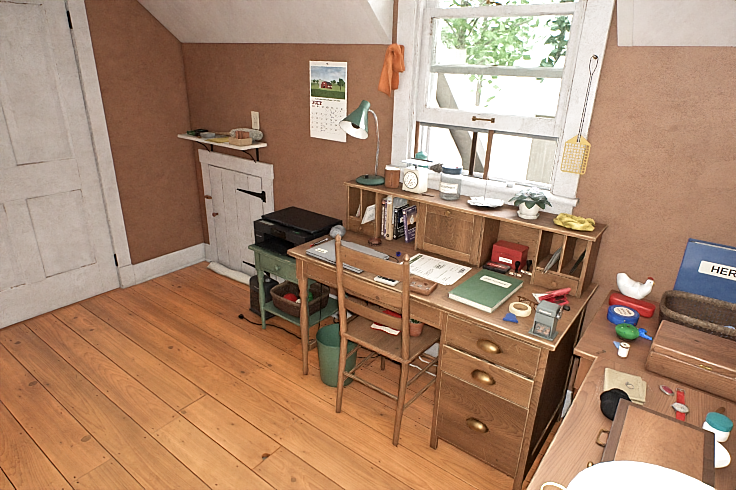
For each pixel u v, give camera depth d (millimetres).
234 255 3691
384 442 2140
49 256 3026
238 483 1914
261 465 2001
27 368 2566
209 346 2805
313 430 2196
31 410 2268
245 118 3171
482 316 1743
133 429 2172
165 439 2122
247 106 3124
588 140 1916
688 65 1650
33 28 2663
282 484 1916
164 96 3363
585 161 1945
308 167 2939
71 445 2074
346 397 2416
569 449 1087
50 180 2919
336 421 2255
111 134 3138
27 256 2922
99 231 3236
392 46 2219
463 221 2127
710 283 1712
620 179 1885
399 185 2445
